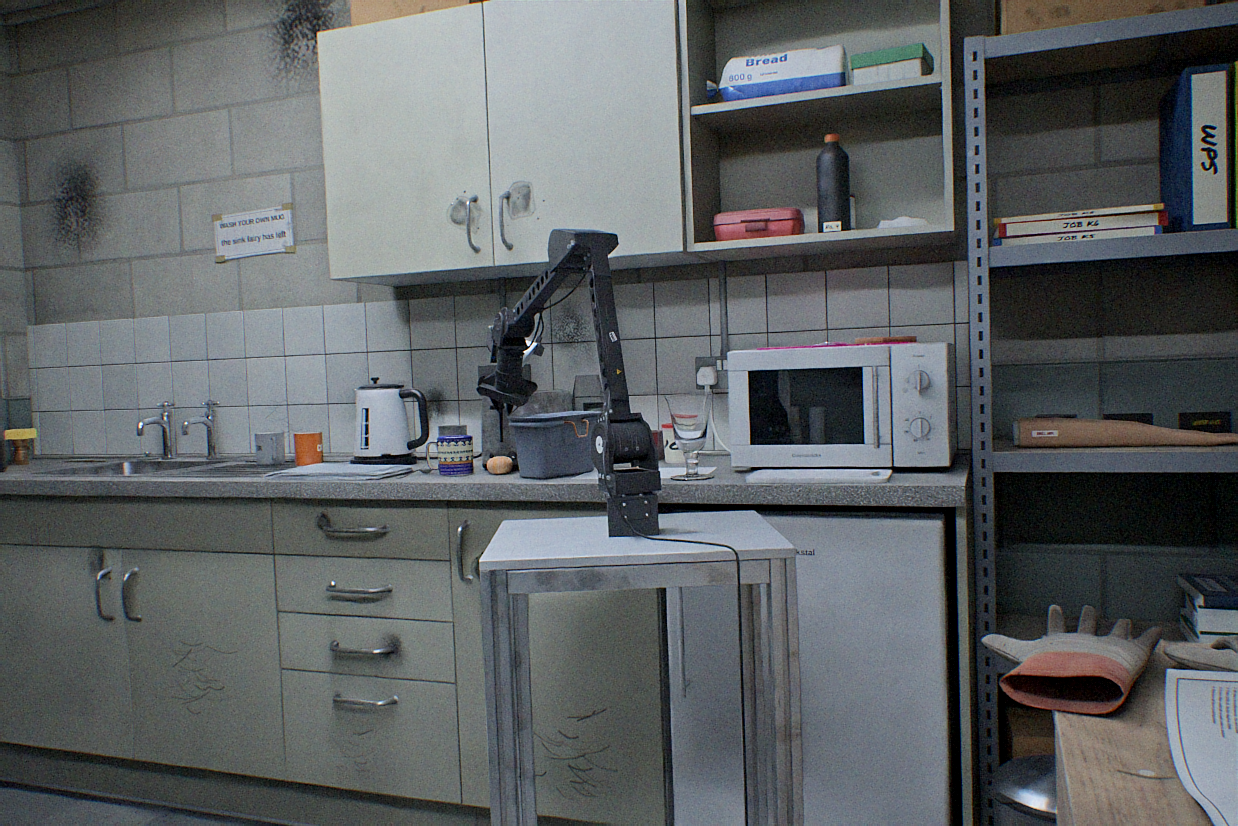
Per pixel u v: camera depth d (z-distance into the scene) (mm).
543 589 1498
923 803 1934
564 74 2430
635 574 1500
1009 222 2089
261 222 3138
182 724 2616
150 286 3319
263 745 2525
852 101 2292
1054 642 1064
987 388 2072
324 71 2673
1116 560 2335
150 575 2625
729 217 2372
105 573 2659
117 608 2673
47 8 3368
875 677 1952
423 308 2944
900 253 2467
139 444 3364
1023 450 2086
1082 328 2333
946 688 1912
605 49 2389
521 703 1863
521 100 2475
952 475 2017
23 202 3501
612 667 2171
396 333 2982
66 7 3338
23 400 3510
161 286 3303
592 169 2419
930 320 2442
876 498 1912
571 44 2419
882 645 1944
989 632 2098
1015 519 2408
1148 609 2318
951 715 2044
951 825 1982
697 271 2653
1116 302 2304
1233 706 849
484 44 2506
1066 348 2348
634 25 2360
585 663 2194
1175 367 2270
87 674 2726
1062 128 2323
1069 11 2001
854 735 1973
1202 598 2018
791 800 1526
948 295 2424
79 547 2710
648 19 2347
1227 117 1915
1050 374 2362
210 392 3244
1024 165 2357
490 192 2521
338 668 2429
